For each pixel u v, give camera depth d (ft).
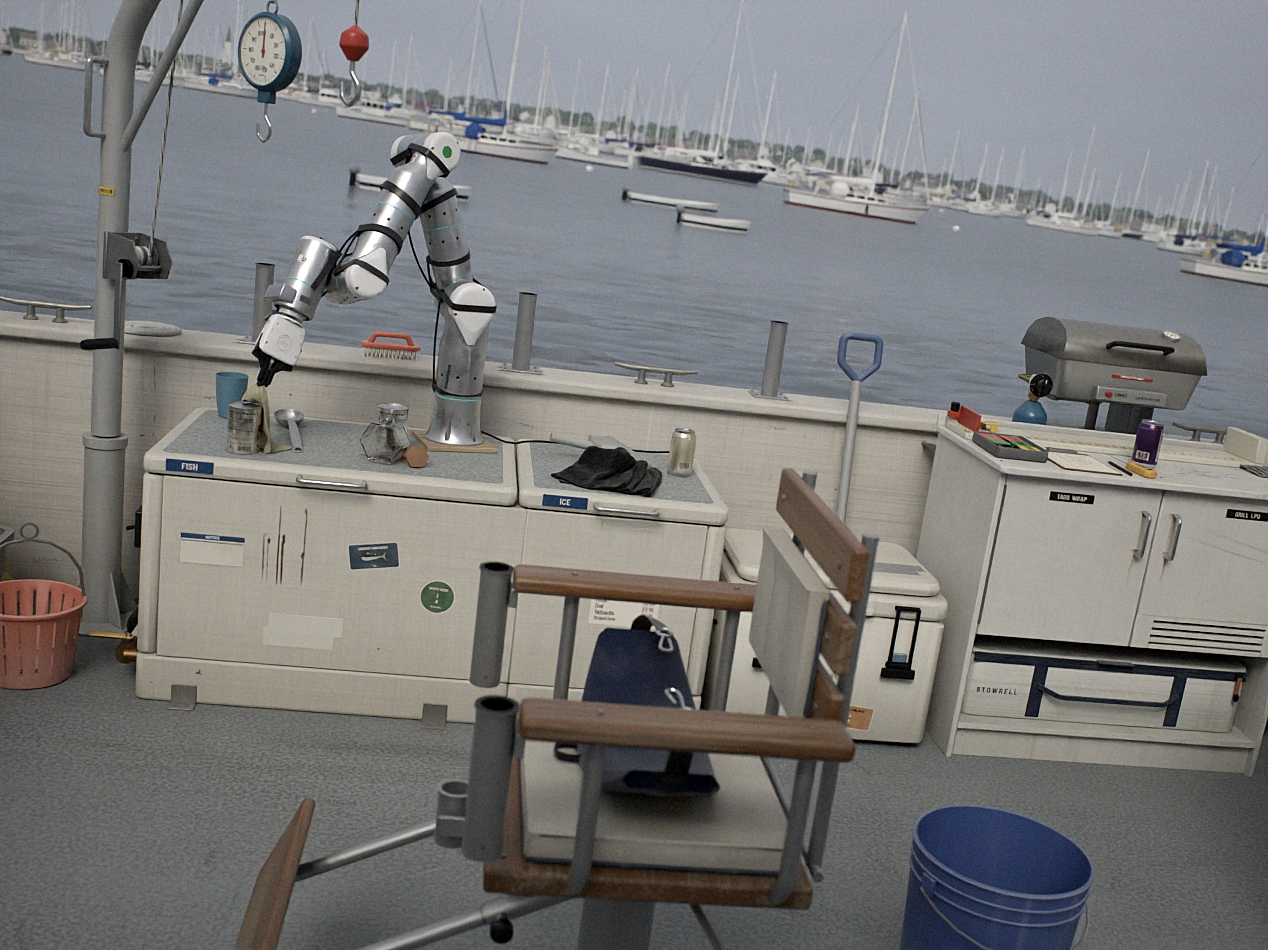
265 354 10.436
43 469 12.132
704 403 12.519
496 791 5.243
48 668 10.349
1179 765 11.629
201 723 10.149
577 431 12.560
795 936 8.296
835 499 12.989
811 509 6.130
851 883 9.021
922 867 7.090
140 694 10.399
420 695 10.636
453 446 11.245
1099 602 11.096
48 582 10.867
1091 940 8.668
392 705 10.633
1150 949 8.643
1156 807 10.803
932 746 11.471
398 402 12.319
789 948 8.157
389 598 10.413
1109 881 9.483
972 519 11.223
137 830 8.533
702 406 12.527
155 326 12.282
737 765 6.478
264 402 10.340
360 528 10.253
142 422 12.122
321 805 9.159
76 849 8.223
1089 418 13.297
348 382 12.227
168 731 9.948
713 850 5.702
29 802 8.693
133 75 10.792
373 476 10.166
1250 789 11.387
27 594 10.840
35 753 9.349
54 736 9.634
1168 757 11.597
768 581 6.420
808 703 5.808
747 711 11.071
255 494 10.105
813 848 5.880
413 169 10.557
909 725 11.258
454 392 11.223
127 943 7.366
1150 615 11.179
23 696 10.202
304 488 10.152
